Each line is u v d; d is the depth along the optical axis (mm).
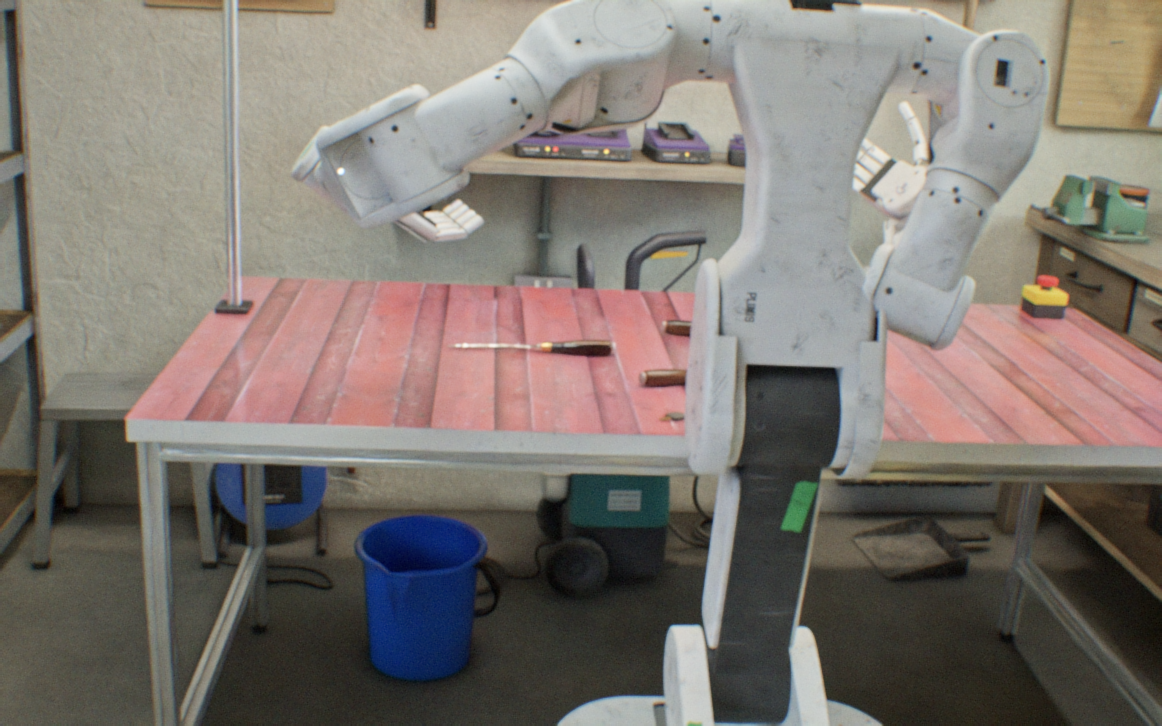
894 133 3174
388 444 1746
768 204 1438
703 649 1666
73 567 2901
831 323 1468
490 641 2709
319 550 3036
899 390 2024
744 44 1404
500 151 2930
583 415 1829
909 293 1450
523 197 3124
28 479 3077
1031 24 3126
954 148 1418
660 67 1383
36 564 2871
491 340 2163
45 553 2875
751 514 1539
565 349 2100
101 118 2959
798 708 1615
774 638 1627
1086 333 2438
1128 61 3144
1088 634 2449
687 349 2178
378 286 2470
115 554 2979
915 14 1433
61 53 2905
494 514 3339
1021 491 3353
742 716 1666
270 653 2603
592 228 3166
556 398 1894
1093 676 2687
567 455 1780
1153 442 1849
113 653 2557
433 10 2963
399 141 1340
